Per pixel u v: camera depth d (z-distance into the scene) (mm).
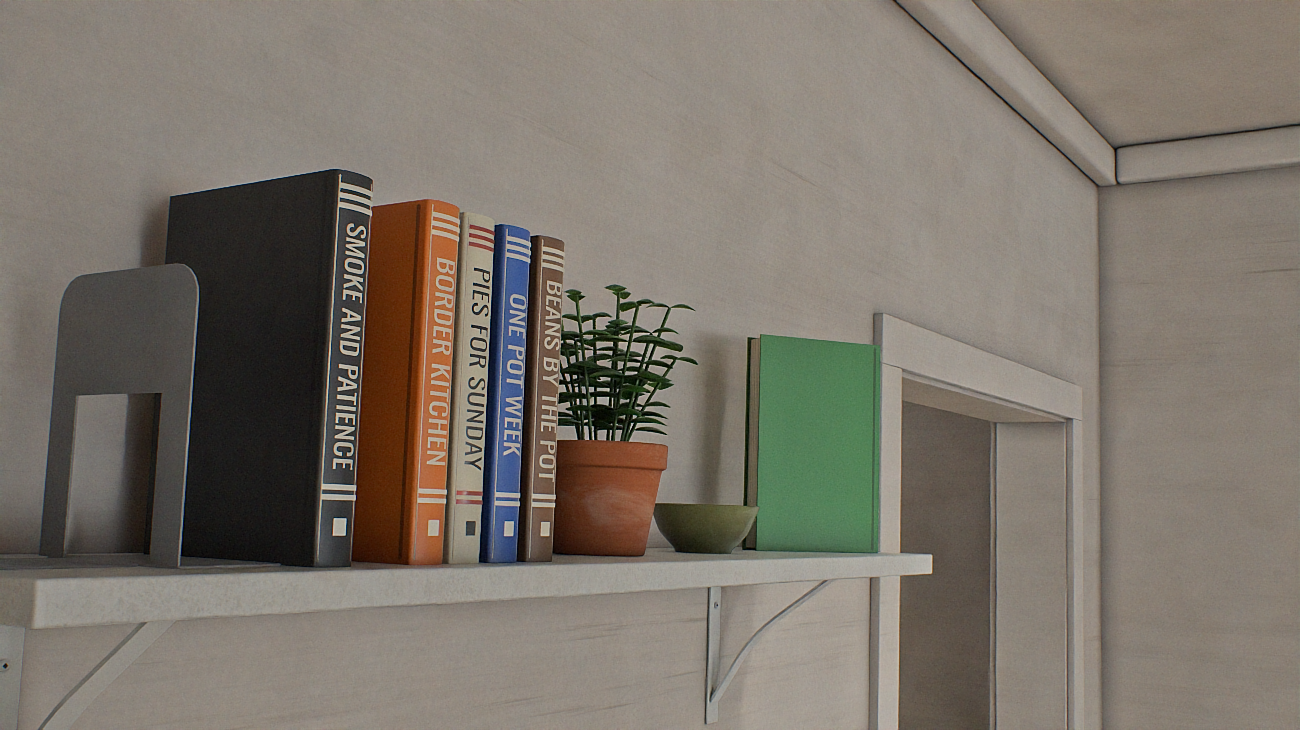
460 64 1153
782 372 1416
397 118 1083
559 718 1243
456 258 854
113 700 842
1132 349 3012
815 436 1426
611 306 1341
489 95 1186
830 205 1806
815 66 1780
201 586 639
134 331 720
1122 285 3041
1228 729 2814
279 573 682
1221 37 2348
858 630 1838
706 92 1523
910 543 3389
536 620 1218
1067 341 2821
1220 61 2468
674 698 1419
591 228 1316
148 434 871
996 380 2348
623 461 1073
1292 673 2759
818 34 1792
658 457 1097
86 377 739
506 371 895
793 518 1405
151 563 690
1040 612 2765
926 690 3322
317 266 766
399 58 1088
